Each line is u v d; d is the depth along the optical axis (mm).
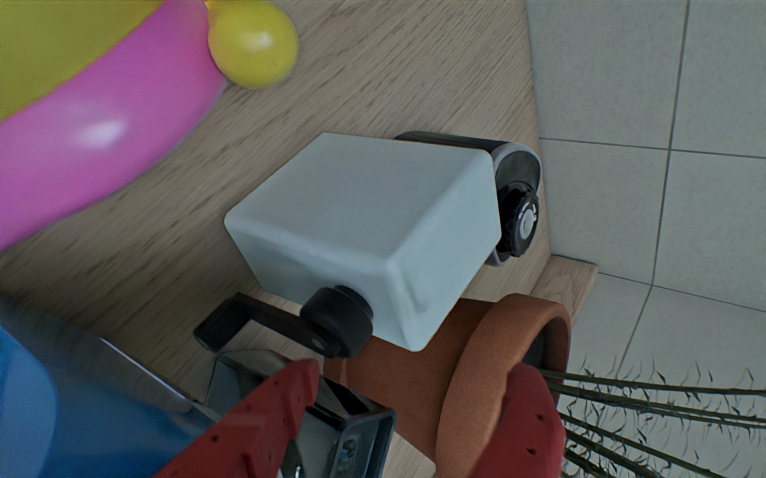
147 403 116
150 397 125
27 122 59
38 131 60
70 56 58
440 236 186
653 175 472
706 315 536
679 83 396
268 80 70
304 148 250
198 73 72
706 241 494
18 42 54
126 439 97
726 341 511
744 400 469
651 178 475
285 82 235
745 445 444
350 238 184
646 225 521
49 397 89
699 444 456
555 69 447
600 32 401
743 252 480
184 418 123
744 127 394
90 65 60
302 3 232
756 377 479
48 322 155
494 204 218
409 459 445
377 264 171
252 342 258
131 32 62
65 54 58
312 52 243
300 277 212
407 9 293
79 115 61
